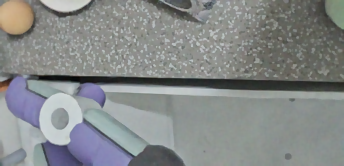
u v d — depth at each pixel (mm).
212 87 470
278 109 751
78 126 120
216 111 792
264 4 381
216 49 406
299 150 753
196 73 418
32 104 127
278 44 385
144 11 422
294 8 372
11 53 494
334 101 712
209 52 409
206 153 818
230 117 785
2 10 421
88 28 448
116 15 434
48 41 470
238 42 397
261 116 764
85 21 448
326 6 330
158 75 433
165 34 420
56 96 124
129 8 427
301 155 754
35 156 134
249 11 387
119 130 120
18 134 577
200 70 416
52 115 123
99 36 446
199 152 823
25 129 564
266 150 775
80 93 172
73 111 122
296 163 761
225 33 400
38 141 137
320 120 728
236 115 780
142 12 423
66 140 121
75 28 454
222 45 403
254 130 775
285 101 743
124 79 553
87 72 461
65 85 526
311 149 745
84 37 453
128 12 429
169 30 418
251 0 384
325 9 352
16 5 430
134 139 120
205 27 405
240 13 391
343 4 256
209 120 801
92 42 450
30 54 483
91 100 136
